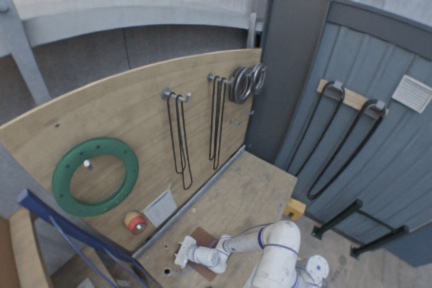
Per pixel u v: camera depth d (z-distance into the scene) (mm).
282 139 1588
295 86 1220
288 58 1124
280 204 1286
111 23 325
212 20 625
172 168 829
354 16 712
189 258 798
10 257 173
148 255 913
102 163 459
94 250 540
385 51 703
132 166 522
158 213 898
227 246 805
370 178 1232
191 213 1199
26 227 243
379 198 1225
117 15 324
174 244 999
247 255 969
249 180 1486
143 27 560
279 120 1497
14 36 146
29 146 243
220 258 818
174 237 1038
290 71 1176
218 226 1132
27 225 248
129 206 657
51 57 336
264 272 375
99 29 309
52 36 224
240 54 859
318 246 1726
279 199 1334
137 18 376
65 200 333
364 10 646
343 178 1453
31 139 244
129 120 487
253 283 368
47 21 198
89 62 459
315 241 1784
